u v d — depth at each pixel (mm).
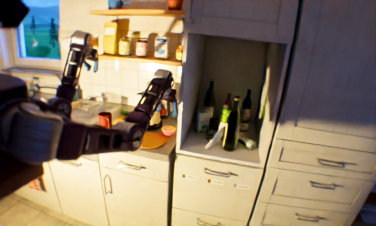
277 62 980
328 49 779
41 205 1681
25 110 350
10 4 376
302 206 1046
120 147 608
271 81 1080
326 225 1066
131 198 1258
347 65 780
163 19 1432
